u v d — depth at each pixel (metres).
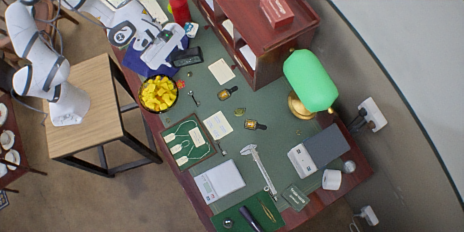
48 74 0.994
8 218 1.937
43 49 0.982
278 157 1.293
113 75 1.446
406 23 0.751
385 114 1.083
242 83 1.396
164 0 1.550
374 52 0.968
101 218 1.951
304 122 1.335
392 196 1.307
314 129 1.324
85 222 1.942
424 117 0.867
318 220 1.916
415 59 0.789
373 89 1.084
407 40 0.783
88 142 1.302
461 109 0.685
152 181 2.026
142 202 1.984
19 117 2.192
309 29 1.074
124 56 1.454
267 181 1.262
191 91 1.387
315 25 1.075
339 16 1.047
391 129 1.088
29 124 2.171
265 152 1.301
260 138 1.320
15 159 1.784
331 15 1.091
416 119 0.911
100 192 2.007
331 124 1.328
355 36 1.022
